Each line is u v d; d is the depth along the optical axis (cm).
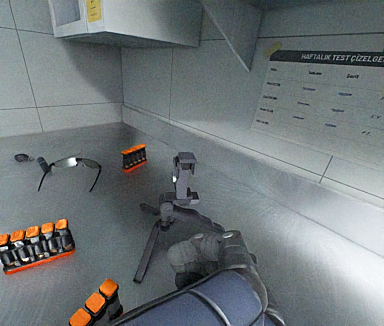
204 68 65.1
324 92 42.6
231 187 61.4
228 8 40.1
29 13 74.8
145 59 88.1
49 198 50.5
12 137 84.7
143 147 68.9
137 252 38.1
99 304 23.4
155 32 52.6
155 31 52.5
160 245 40.0
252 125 56.8
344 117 41.2
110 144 85.5
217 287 5.7
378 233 40.8
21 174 59.5
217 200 54.9
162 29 53.6
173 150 84.5
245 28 45.8
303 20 42.4
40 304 29.0
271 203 55.4
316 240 44.2
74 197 51.6
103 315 24.4
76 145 81.9
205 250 10.5
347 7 37.0
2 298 29.4
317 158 47.0
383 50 35.0
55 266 34.4
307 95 45.1
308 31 42.2
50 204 48.5
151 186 58.8
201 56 64.8
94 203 50.1
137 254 37.7
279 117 51.0
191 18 58.3
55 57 85.2
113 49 99.4
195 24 60.0
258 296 5.9
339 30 38.6
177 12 54.6
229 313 5.1
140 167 68.8
